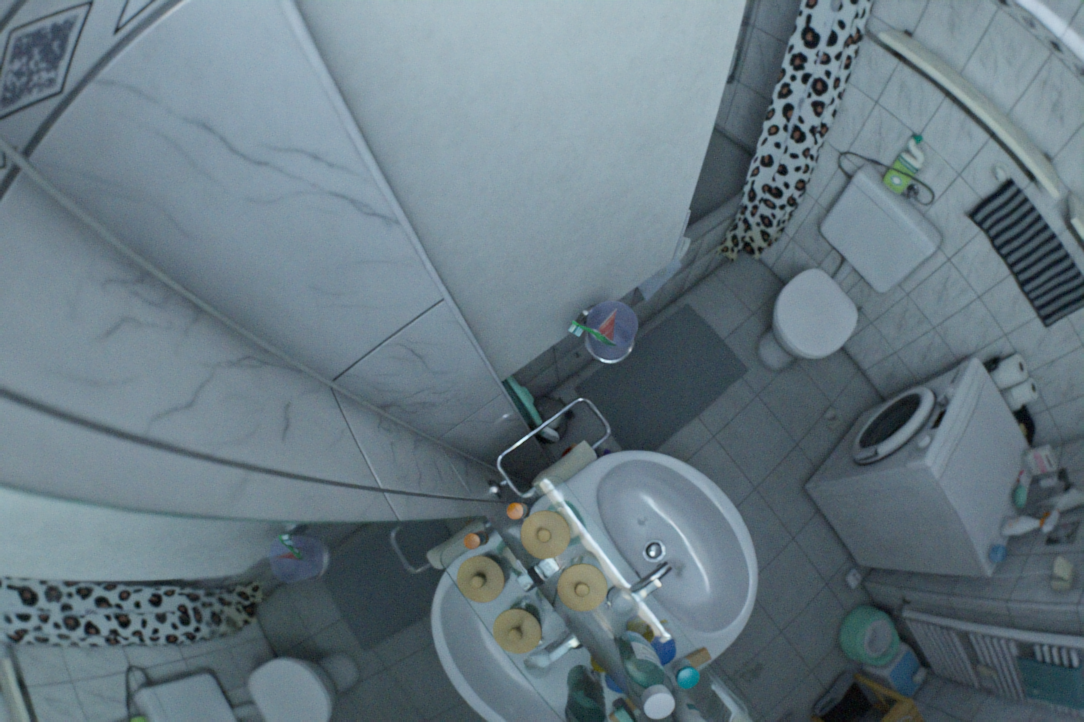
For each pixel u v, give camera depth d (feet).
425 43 0.549
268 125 0.447
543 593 1.749
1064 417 2.190
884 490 3.519
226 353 0.605
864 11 2.110
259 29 0.316
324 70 0.435
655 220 1.728
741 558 2.760
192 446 0.395
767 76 4.067
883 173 3.537
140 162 0.323
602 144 1.092
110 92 0.215
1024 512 2.400
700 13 0.792
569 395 6.160
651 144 1.228
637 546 3.232
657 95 1.025
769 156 4.079
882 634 3.978
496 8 0.557
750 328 6.322
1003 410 2.721
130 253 0.396
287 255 0.669
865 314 5.181
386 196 0.724
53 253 0.222
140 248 0.412
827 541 4.983
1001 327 2.891
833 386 5.839
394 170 0.754
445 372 1.504
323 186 0.611
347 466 0.859
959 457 2.656
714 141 5.551
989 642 1.840
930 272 3.660
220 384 0.538
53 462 0.165
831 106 3.360
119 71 0.206
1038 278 2.012
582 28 0.694
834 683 4.056
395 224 0.805
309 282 0.761
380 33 0.483
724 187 5.720
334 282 0.813
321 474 0.716
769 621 4.675
